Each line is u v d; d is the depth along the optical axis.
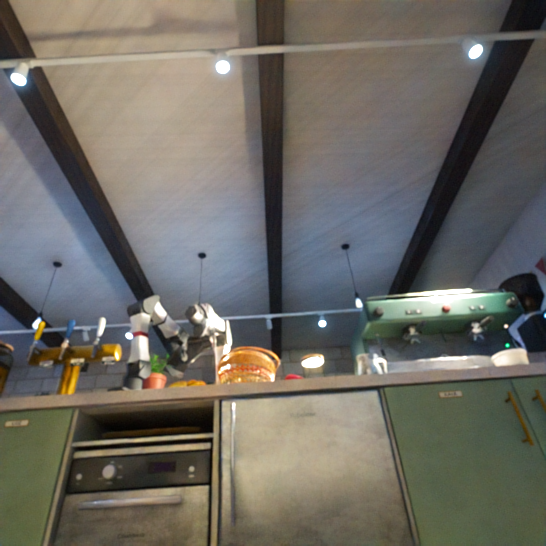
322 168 3.314
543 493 1.119
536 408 1.262
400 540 1.050
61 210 3.528
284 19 2.362
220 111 2.829
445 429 1.231
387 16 2.383
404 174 3.423
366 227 3.970
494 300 1.792
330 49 2.332
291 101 2.799
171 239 3.941
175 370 1.628
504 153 3.301
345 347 6.302
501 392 1.296
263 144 2.886
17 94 2.473
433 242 4.239
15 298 4.500
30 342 5.579
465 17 2.415
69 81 2.588
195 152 3.105
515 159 3.361
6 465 1.200
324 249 4.224
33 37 2.360
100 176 3.242
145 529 1.118
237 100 2.768
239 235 3.953
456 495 1.122
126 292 4.677
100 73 2.557
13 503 1.138
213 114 2.845
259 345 6.116
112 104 2.736
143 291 4.384
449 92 2.816
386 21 2.406
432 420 1.248
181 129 2.929
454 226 4.041
